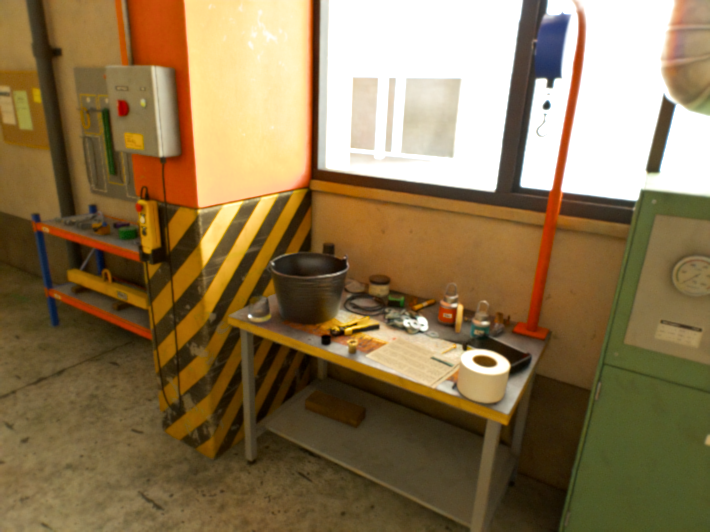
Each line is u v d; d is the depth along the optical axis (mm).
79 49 3305
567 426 2142
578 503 1576
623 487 1483
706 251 1209
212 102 1873
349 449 2188
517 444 2175
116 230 3242
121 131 1869
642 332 1337
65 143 3701
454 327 2022
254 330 1982
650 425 1393
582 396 2071
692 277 1222
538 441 2236
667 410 1358
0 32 3783
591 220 1844
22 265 4654
